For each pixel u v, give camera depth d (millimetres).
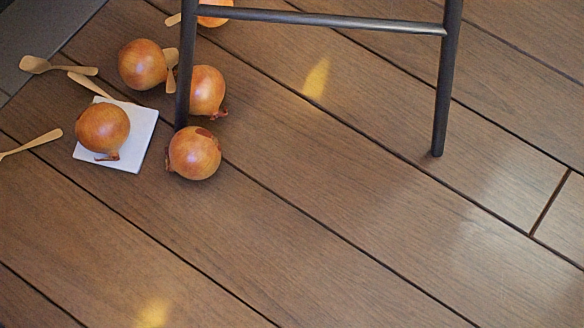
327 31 1211
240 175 1106
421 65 1187
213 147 1059
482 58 1193
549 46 1203
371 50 1199
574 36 1211
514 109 1156
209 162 1053
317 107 1163
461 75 1180
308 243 1064
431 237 1070
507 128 1143
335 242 1065
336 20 898
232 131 1136
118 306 1025
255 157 1119
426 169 1113
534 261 1057
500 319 1023
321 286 1039
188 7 896
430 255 1059
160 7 1227
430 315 1024
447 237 1070
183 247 1061
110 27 1210
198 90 1082
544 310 1028
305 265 1051
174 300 1029
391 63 1197
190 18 912
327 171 1110
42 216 1077
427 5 1234
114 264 1049
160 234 1068
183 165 1047
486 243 1067
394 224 1077
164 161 1114
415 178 1107
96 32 1206
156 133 1133
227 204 1087
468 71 1183
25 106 1150
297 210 1085
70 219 1075
